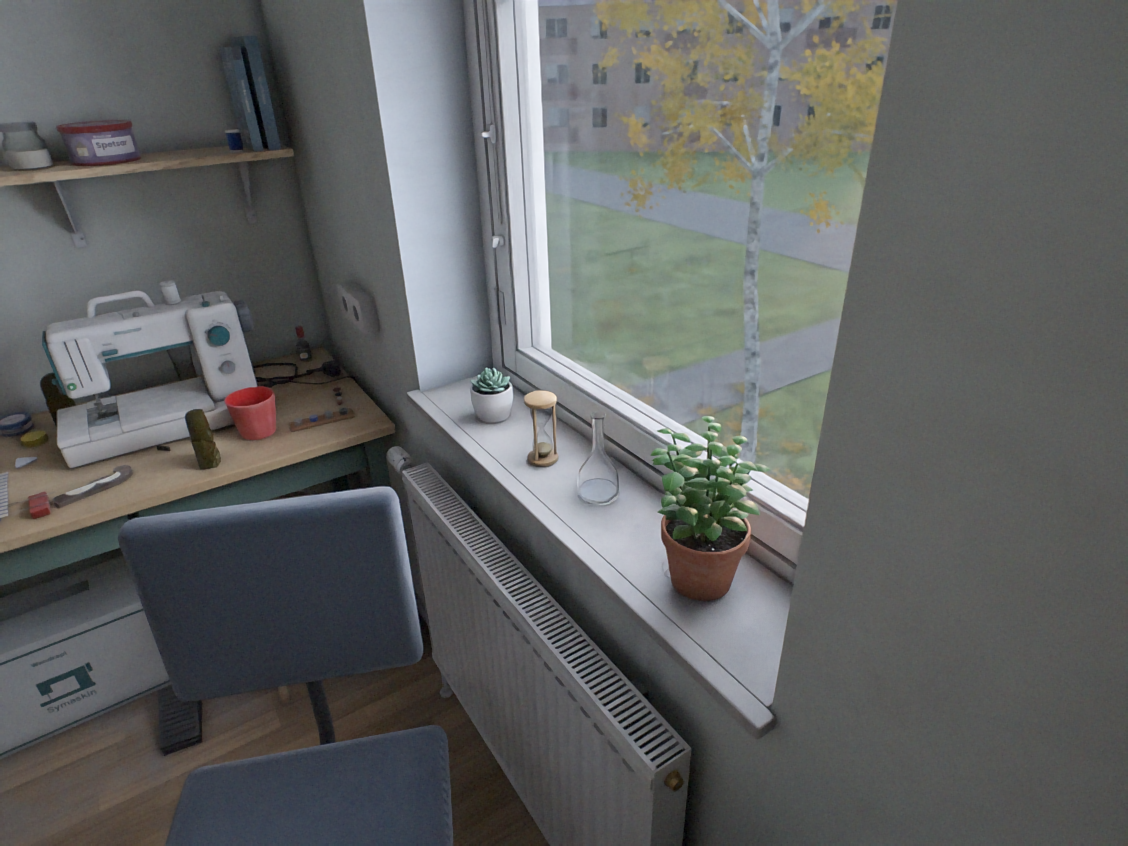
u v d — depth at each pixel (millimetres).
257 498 1578
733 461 816
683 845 1053
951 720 563
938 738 579
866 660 623
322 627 1102
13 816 1592
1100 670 450
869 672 624
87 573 1877
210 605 1048
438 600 1513
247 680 1115
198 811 1093
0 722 1688
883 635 597
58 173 1450
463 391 1493
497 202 1338
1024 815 530
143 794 1630
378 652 1142
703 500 851
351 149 1426
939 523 519
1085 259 391
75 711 1786
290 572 1051
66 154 1600
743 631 867
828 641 657
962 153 430
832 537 614
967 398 473
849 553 603
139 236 1742
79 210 1654
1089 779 478
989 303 443
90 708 1806
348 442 1604
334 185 1605
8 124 1428
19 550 1350
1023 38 386
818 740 712
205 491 1506
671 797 898
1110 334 392
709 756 909
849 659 640
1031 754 510
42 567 1385
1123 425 399
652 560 990
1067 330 409
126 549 989
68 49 1530
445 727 1767
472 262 1450
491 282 1462
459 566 1308
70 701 1768
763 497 966
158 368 1887
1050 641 473
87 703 1796
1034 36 381
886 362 518
